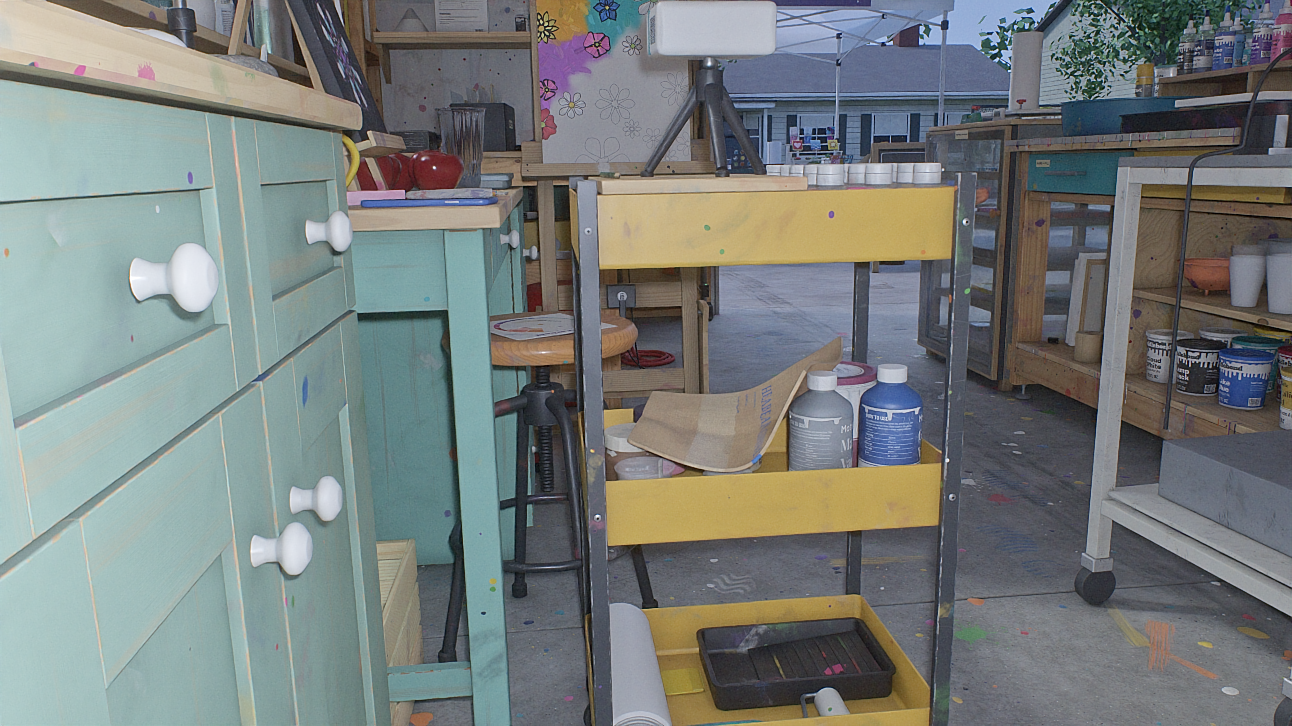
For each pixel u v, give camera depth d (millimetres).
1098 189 2623
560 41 2528
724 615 1367
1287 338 2530
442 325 1838
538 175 2447
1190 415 2292
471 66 3283
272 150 605
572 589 1814
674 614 1358
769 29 1008
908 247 979
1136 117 2449
